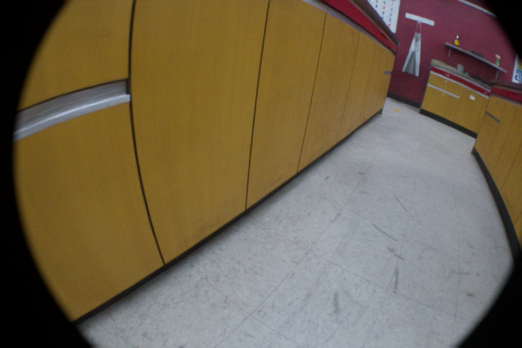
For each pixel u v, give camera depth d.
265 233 0.784
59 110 0.210
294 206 0.935
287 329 0.477
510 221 0.817
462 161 1.717
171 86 0.352
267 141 0.677
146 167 0.369
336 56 0.857
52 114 0.202
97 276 0.318
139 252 0.408
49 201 0.215
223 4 0.356
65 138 0.222
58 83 0.186
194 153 0.459
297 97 0.724
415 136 2.075
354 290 0.599
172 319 0.444
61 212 0.237
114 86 0.278
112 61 0.245
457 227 0.880
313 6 0.588
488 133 1.552
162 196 0.423
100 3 0.185
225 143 0.528
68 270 0.255
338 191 1.067
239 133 0.557
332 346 0.433
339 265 0.687
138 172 0.366
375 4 3.430
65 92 0.200
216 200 0.579
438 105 2.999
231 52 0.430
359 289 0.602
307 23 0.601
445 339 0.389
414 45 3.256
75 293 0.268
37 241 0.196
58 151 0.216
